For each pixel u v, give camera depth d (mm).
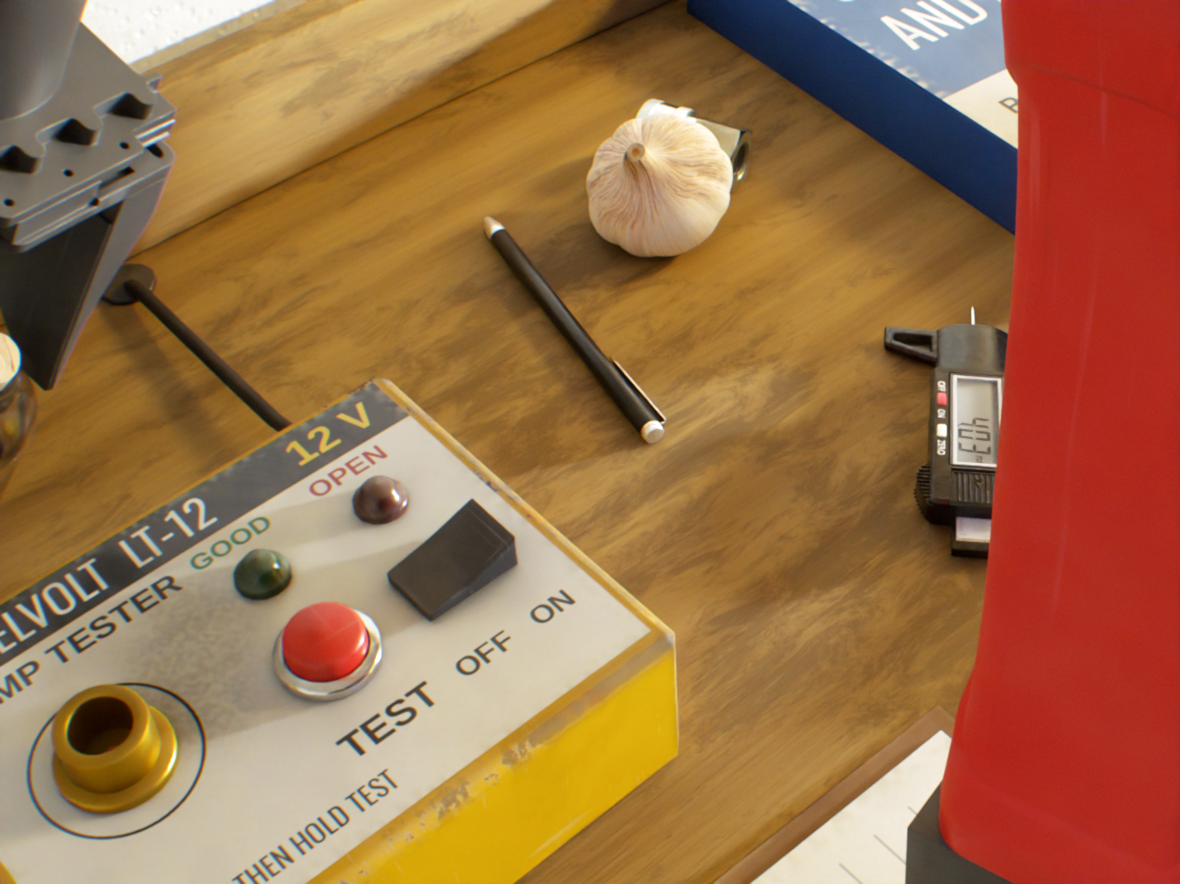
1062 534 261
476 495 484
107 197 391
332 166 681
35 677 417
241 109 630
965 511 575
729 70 763
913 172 724
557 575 467
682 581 551
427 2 677
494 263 650
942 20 737
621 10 774
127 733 409
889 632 547
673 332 634
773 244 678
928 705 529
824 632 544
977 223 704
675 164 637
